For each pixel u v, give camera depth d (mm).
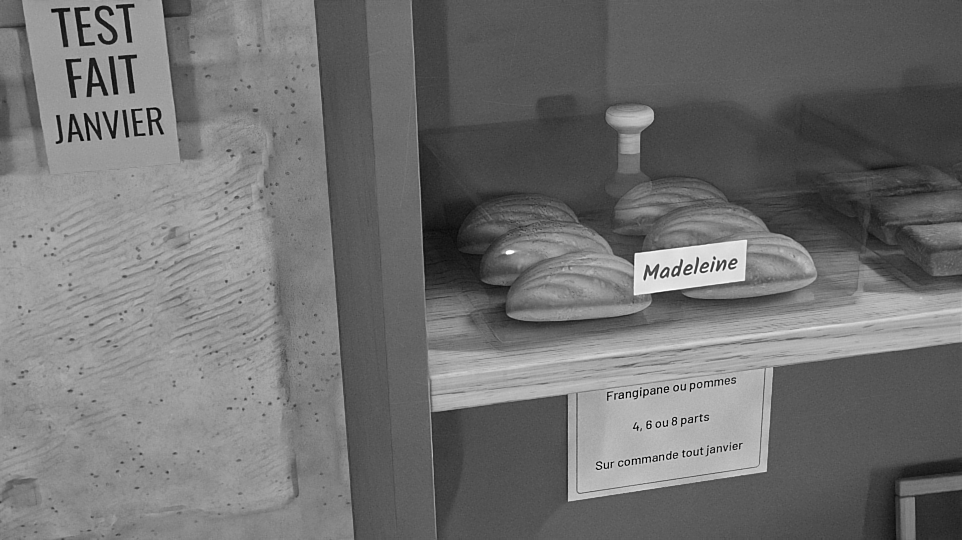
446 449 848
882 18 810
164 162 697
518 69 766
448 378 600
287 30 744
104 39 667
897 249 738
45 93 670
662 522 910
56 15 657
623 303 634
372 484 706
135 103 682
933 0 814
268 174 776
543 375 611
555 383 614
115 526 835
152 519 840
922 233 701
